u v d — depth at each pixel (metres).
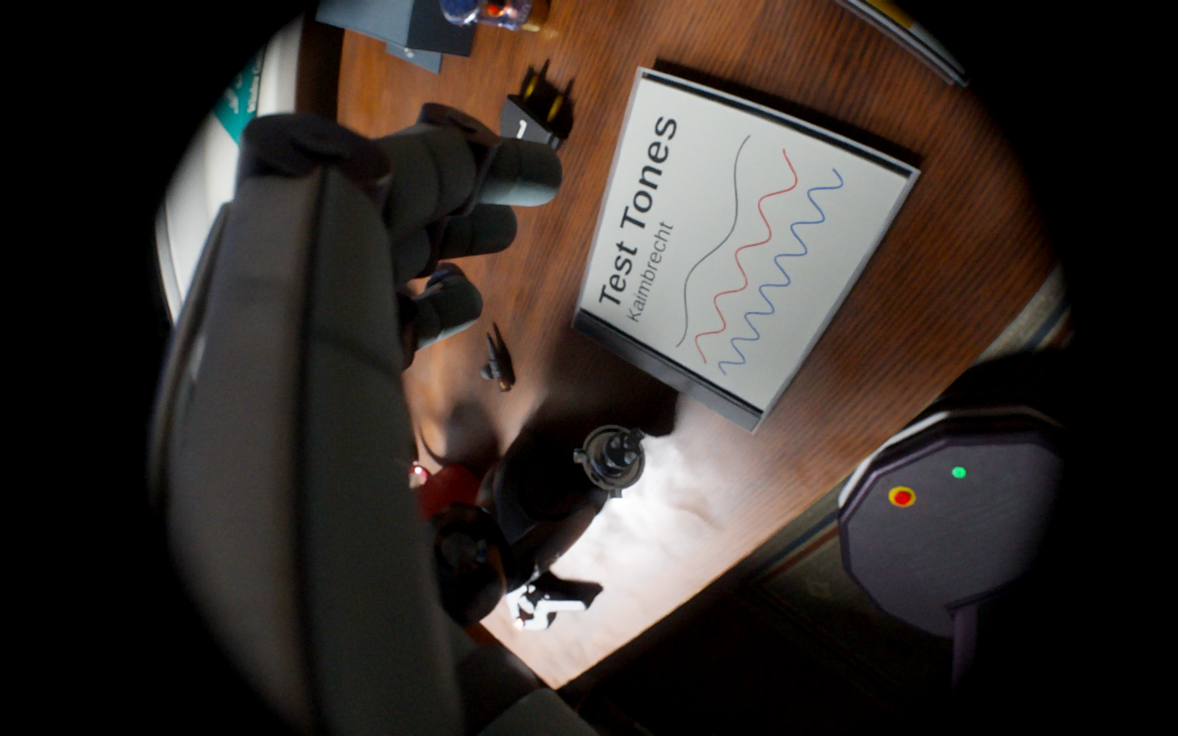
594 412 0.292
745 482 0.248
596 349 0.267
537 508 0.296
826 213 0.161
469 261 0.295
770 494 0.242
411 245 0.074
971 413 0.723
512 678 0.062
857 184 0.150
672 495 0.285
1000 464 0.656
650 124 0.182
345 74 0.285
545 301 0.273
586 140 0.211
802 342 0.188
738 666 1.713
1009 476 0.652
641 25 0.172
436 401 0.403
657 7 0.165
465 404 0.377
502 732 0.053
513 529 0.277
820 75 0.147
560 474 0.318
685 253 0.200
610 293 0.232
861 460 0.204
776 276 0.182
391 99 0.270
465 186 0.062
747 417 0.218
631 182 0.199
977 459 0.677
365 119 0.293
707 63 0.166
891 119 0.141
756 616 1.520
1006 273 0.139
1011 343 0.764
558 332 0.278
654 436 0.271
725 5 0.152
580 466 0.326
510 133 0.217
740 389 0.214
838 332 0.185
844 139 0.153
